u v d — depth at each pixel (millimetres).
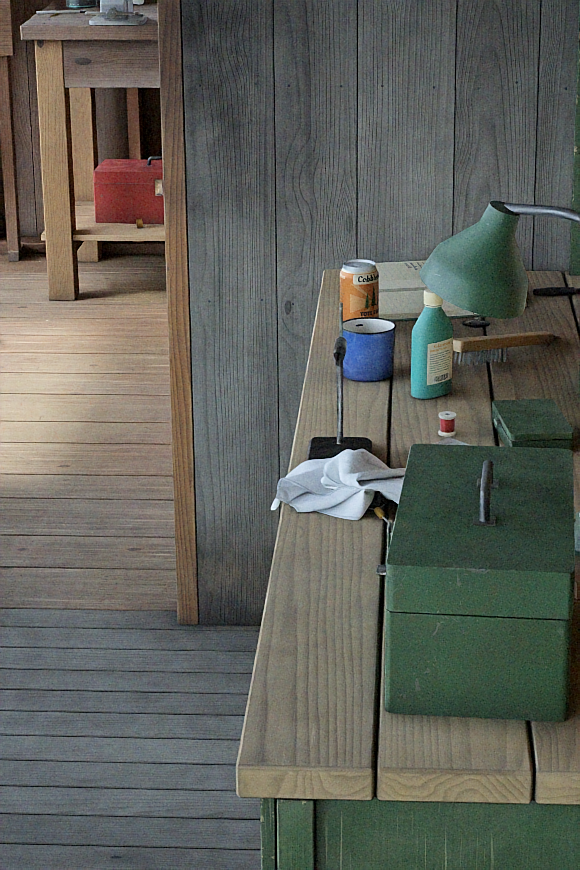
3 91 6640
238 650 3906
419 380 2943
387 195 3683
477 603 1949
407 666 1984
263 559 3957
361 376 3031
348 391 2994
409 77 3604
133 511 4614
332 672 2094
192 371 3828
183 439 3878
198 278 3762
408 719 1992
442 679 1984
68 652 3904
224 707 3675
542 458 2230
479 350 3066
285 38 3594
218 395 3841
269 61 3610
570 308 3416
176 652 3899
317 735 1962
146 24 6015
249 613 4000
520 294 2360
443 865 1944
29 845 3223
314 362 3135
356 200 3690
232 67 3618
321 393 2986
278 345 3798
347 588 2301
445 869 1945
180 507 3929
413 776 1897
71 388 5496
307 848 1934
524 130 3624
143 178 6373
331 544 2427
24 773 3448
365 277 3224
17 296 6413
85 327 6066
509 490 2136
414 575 1948
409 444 2767
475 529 2032
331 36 3587
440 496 2122
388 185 3676
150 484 4780
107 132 6869
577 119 3522
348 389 3003
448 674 1981
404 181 3671
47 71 6101
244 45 3603
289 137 3656
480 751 1928
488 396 2965
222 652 3897
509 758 1914
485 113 3618
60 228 6273
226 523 3934
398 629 1971
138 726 3608
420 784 1900
